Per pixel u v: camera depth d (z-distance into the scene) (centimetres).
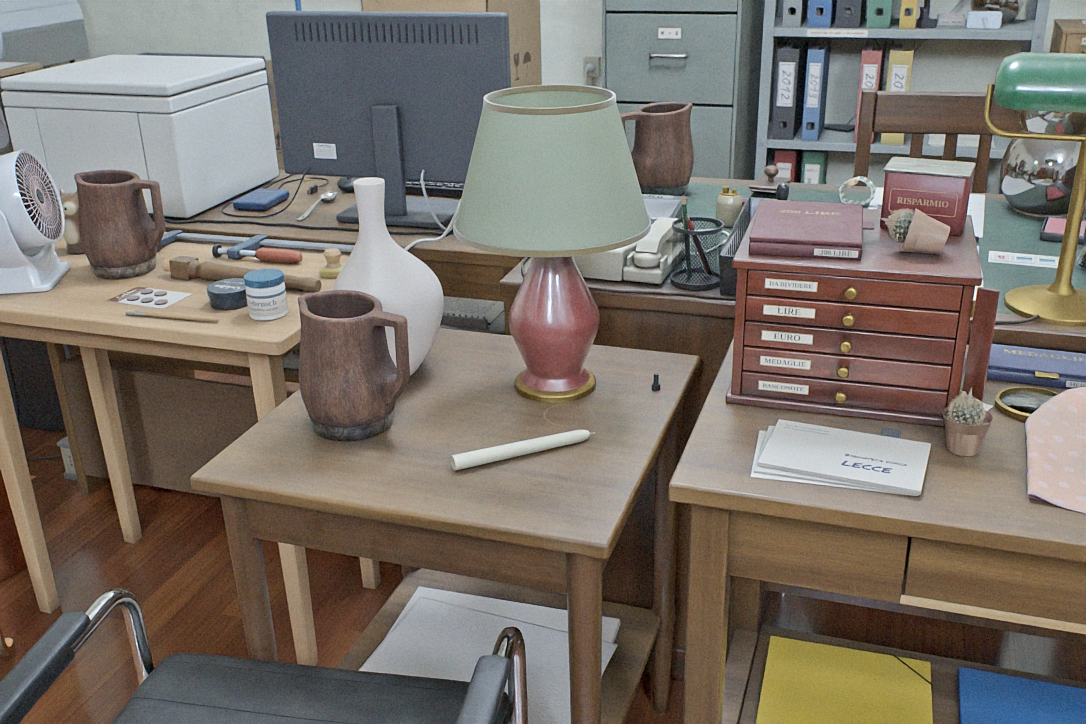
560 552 125.4
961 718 156.1
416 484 132.5
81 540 247.6
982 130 246.7
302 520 136.5
